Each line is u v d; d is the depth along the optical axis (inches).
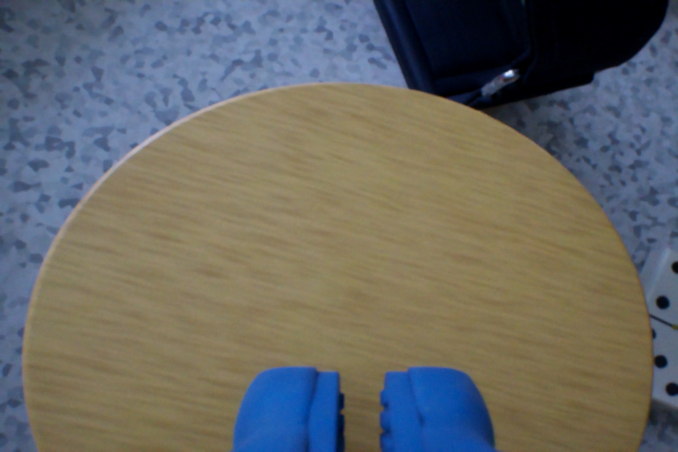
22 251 7.45
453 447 3.53
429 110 5.88
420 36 8.34
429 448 3.53
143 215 5.25
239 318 5.27
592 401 5.74
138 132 7.91
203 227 5.33
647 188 9.16
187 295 5.22
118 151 7.83
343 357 5.38
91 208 5.18
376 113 5.78
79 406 4.94
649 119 9.34
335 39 8.60
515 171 5.95
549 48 5.99
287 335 5.32
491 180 5.89
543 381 5.68
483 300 5.69
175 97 8.07
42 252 7.49
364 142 5.71
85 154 7.75
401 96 5.85
